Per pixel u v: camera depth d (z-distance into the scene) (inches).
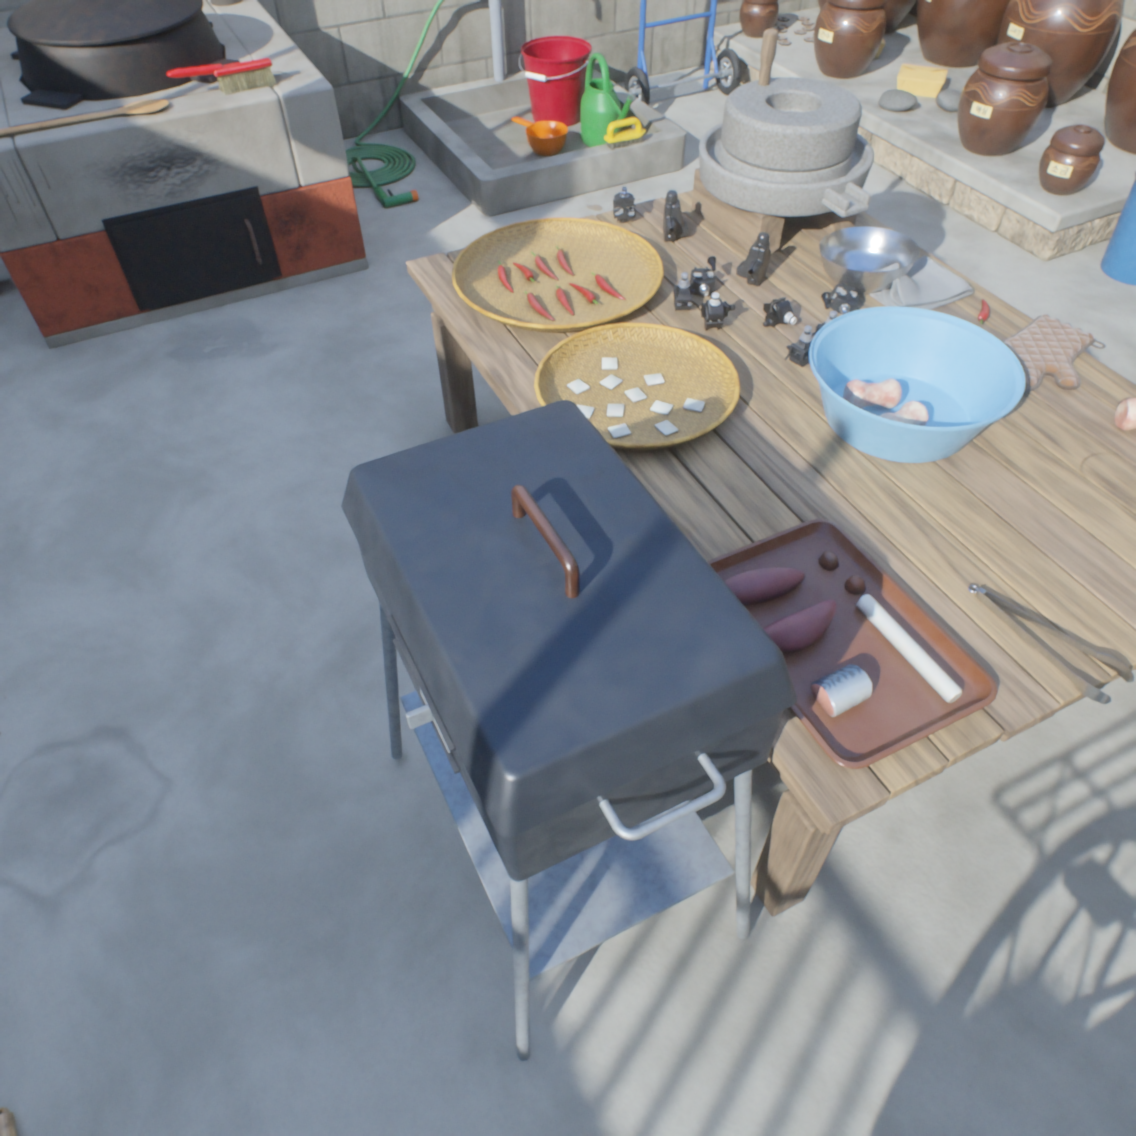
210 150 96.37
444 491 42.00
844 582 53.50
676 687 34.33
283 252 107.60
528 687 34.43
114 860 61.15
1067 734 66.66
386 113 141.28
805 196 74.76
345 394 96.27
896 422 56.29
